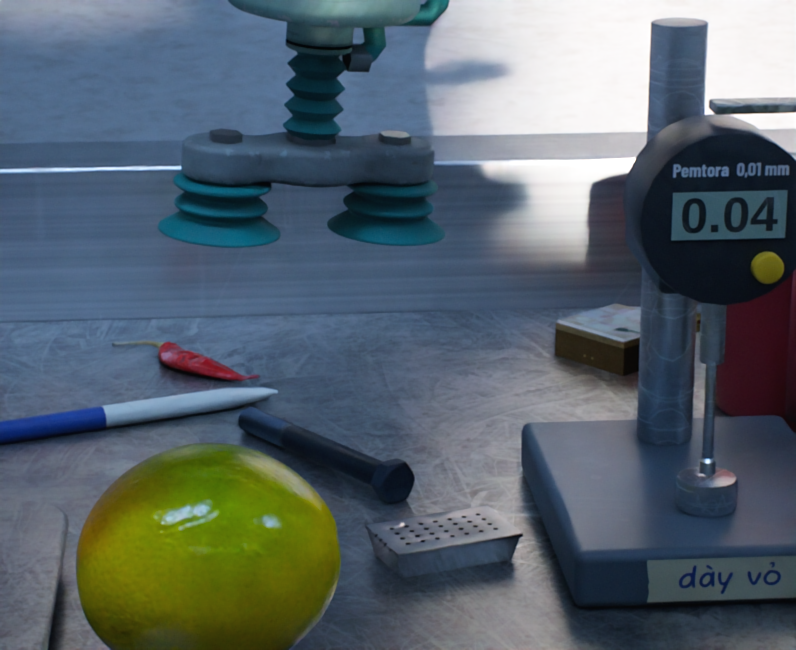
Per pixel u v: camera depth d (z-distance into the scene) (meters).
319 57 0.562
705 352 0.768
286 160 0.563
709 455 0.780
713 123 0.749
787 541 0.756
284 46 1.125
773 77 1.152
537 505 0.836
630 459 0.835
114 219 1.077
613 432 0.864
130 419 0.935
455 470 0.884
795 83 1.154
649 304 0.837
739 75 1.150
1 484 0.870
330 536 0.689
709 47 1.145
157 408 0.939
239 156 0.557
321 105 0.566
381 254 1.094
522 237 1.098
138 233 1.080
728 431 0.865
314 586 0.680
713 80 1.150
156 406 0.939
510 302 1.107
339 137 0.582
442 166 1.084
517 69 1.139
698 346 1.046
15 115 1.124
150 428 0.934
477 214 1.092
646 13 1.137
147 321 1.088
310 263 1.092
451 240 1.095
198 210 0.560
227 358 1.029
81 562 0.683
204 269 1.088
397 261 1.096
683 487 0.780
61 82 1.121
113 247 1.081
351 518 0.834
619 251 1.104
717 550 0.751
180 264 1.087
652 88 0.815
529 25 1.133
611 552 0.748
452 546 0.780
